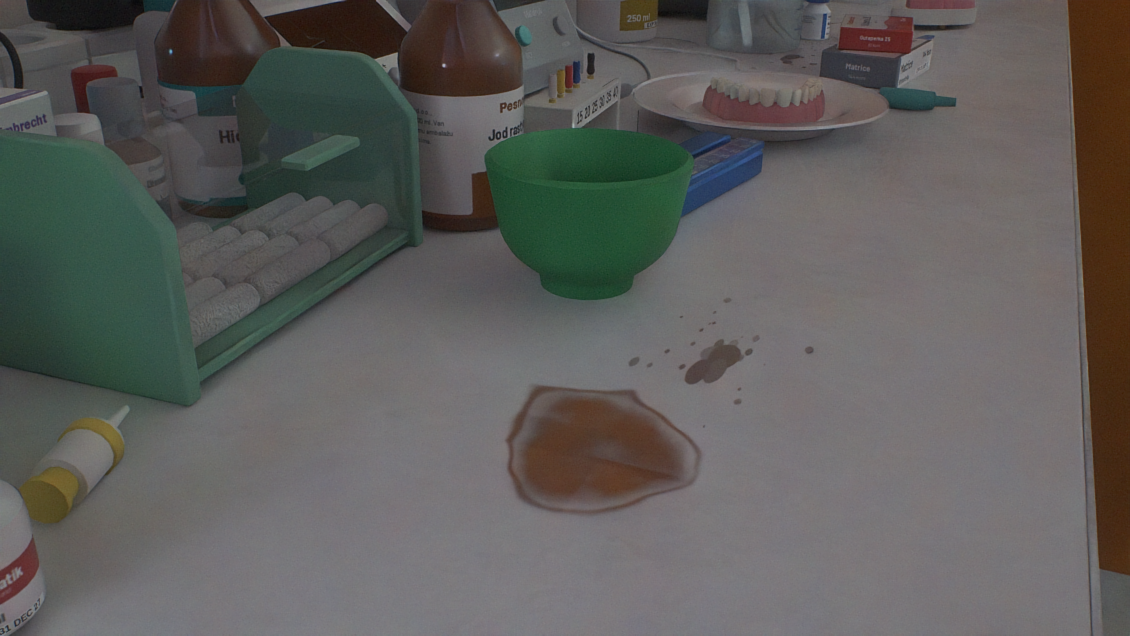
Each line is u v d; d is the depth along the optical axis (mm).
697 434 272
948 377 302
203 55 390
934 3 848
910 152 521
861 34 657
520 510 240
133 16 568
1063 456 264
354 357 310
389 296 351
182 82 395
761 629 205
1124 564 1602
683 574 220
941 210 439
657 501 244
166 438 267
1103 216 1425
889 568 223
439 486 249
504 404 285
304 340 320
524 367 305
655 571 221
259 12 411
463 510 240
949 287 363
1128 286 1446
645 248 333
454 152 392
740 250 394
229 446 264
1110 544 1598
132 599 211
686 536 232
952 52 769
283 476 252
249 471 254
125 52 581
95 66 439
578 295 349
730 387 295
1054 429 276
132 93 385
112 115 383
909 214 434
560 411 281
